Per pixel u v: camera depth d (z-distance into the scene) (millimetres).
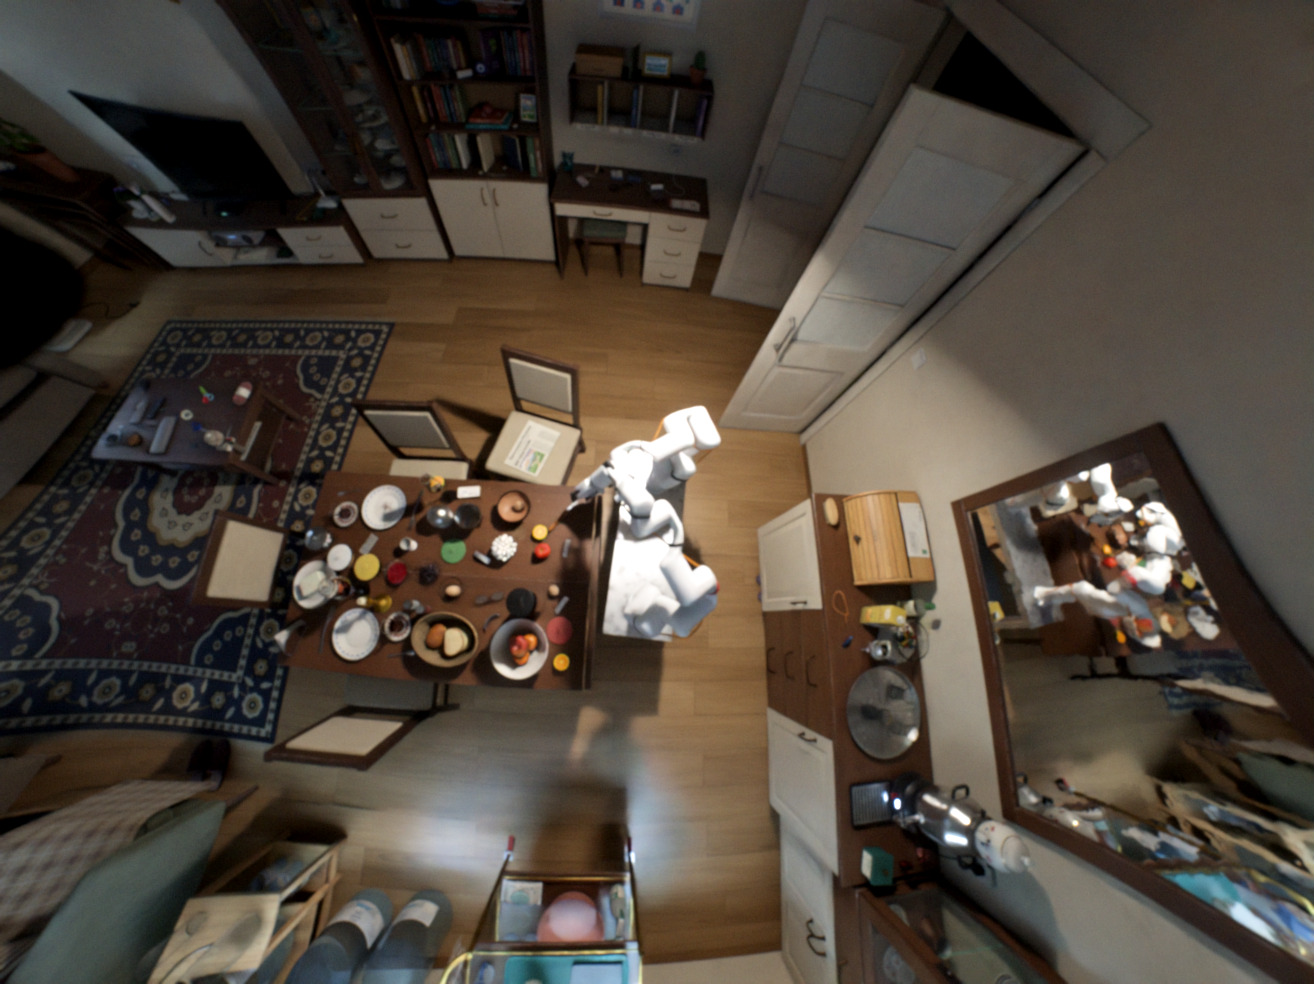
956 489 1457
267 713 1800
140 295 2635
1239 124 687
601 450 2632
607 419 2722
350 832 1670
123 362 2401
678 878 1799
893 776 1354
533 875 1549
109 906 1130
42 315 164
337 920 1375
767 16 1762
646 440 2700
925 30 1427
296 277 2873
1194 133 735
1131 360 846
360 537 1528
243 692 1813
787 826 1771
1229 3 725
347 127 1961
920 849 1245
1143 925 748
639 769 1982
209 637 1878
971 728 1256
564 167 2580
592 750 1990
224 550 1319
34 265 167
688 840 1875
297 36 1546
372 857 1645
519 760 1925
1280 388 622
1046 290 1077
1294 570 602
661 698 2130
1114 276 876
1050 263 1056
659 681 2163
